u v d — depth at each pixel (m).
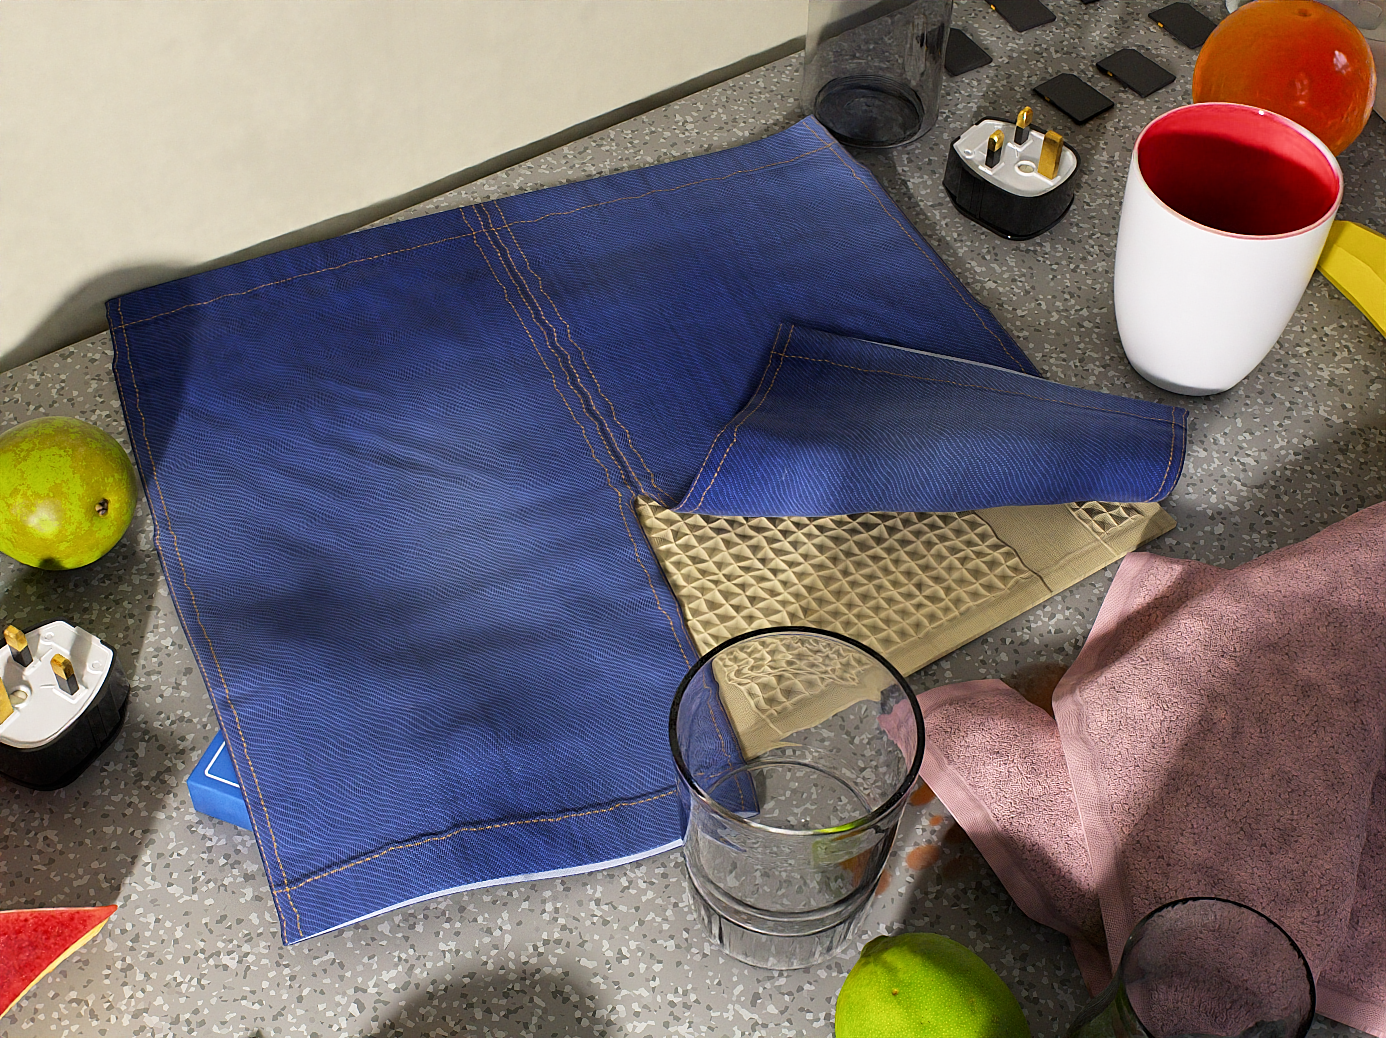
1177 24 1.037
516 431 0.840
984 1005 0.625
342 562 0.794
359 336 0.876
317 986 0.683
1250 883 0.674
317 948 0.692
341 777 0.709
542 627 0.772
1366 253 0.889
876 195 0.938
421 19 0.890
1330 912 0.668
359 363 0.863
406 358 0.865
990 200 0.924
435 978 0.686
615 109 0.996
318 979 0.685
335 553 0.798
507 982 0.686
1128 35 1.034
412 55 0.900
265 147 0.887
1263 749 0.704
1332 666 0.727
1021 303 0.905
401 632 0.761
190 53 0.832
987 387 0.850
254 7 0.835
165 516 0.810
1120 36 1.033
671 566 0.799
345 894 0.684
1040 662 0.778
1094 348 0.888
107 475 0.766
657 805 0.726
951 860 0.721
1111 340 0.891
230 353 0.869
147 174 0.860
